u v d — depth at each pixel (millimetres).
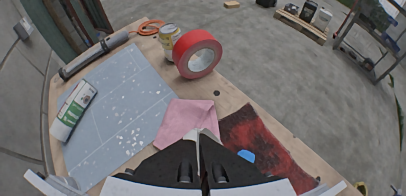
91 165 209
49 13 643
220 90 359
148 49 454
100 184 188
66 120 222
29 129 149
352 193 158
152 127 289
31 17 355
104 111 301
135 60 419
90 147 236
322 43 1979
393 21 756
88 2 1600
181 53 286
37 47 307
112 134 267
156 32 515
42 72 314
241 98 345
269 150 264
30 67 235
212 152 80
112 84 357
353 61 1725
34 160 118
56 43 711
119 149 248
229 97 347
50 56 422
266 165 244
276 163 245
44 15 549
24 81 186
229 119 310
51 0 609
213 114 301
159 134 265
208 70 381
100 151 236
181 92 352
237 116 315
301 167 233
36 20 421
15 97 127
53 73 407
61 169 176
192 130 109
